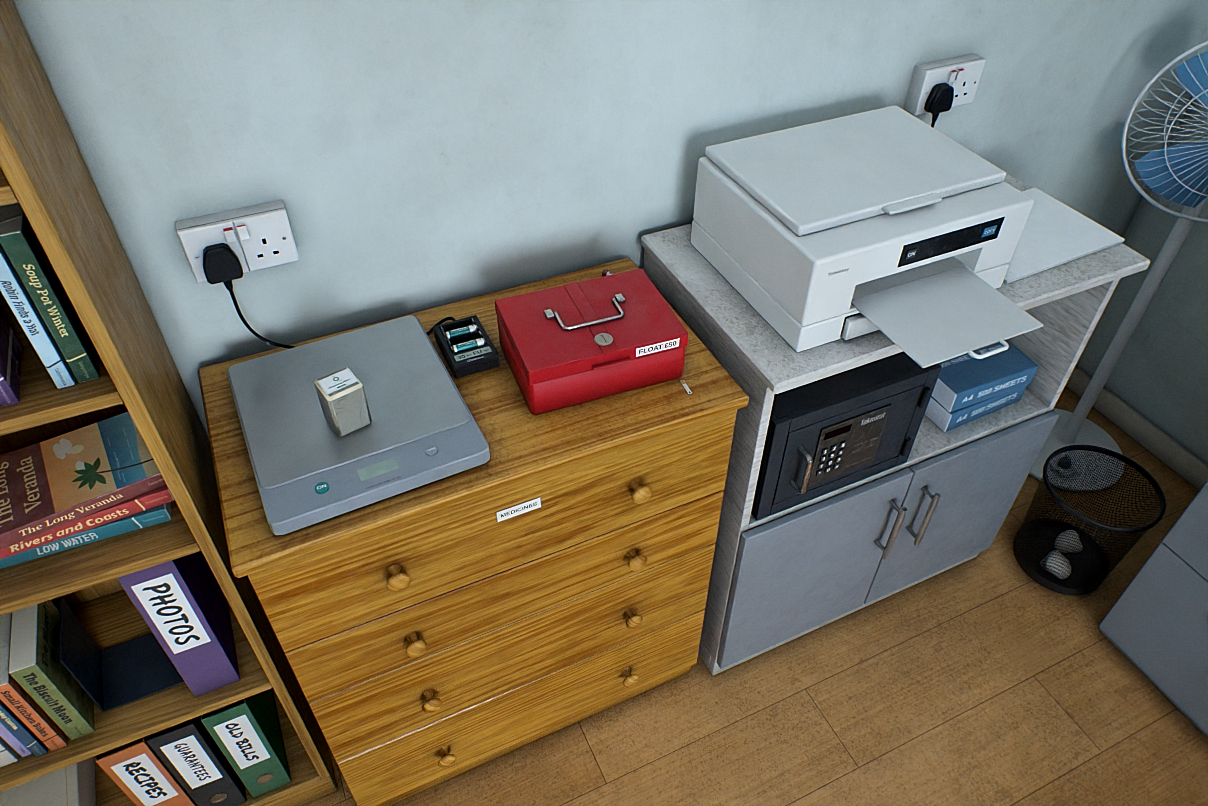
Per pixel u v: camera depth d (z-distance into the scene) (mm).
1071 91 1854
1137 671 1926
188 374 1352
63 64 1018
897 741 1800
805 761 1766
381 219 1328
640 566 1427
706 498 1445
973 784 1736
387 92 1208
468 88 1256
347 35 1136
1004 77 1735
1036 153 1937
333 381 1146
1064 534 2146
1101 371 2218
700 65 1404
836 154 1389
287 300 1346
